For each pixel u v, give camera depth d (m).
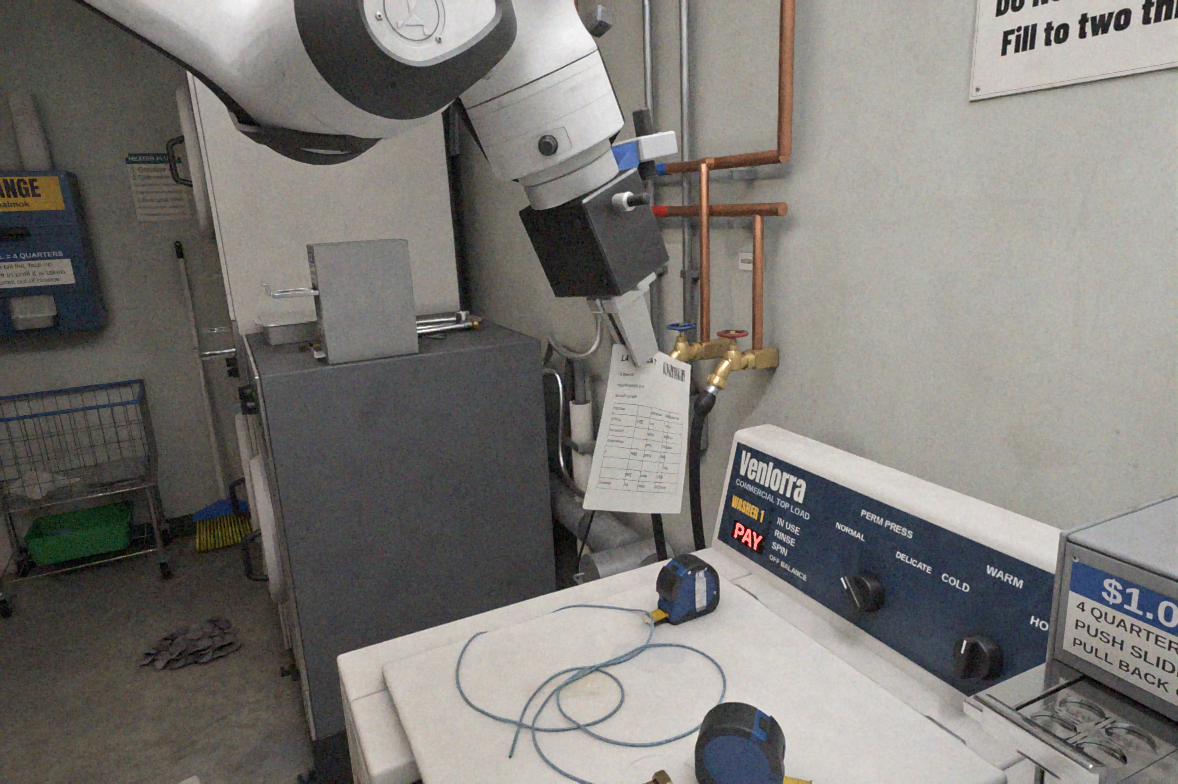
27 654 2.636
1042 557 0.707
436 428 1.859
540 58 0.420
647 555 1.717
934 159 0.974
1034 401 0.903
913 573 0.823
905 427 1.081
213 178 2.151
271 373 1.679
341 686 0.912
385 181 2.356
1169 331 0.766
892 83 1.014
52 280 2.915
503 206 2.397
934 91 0.960
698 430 1.268
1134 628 0.504
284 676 2.422
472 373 1.872
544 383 2.314
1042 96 0.842
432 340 1.992
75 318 2.971
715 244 1.419
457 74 0.381
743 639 0.864
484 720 0.751
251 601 2.902
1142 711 0.506
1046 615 0.697
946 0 0.928
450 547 1.942
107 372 3.263
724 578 1.002
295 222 2.267
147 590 3.035
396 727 0.777
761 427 1.118
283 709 2.263
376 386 1.773
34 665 2.568
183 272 3.276
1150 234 0.768
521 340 1.929
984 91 0.897
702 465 1.578
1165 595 0.484
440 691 0.799
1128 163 0.776
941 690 0.783
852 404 1.166
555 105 0.429
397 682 0.818
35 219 2.856
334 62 0.354
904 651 0.824
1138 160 0.768
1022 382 0.912
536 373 1.949
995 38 0.877
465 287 2.902
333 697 1.885
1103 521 0.554
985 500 0.983
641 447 0.554
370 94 0.365
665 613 0.906
